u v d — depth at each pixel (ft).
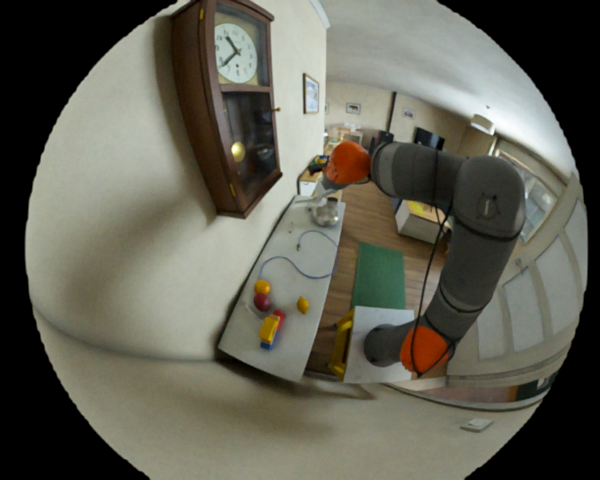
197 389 0.625
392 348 1.364
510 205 0.165
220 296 1.671
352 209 7.290
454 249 0.498
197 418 0.315
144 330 0.587
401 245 5.866
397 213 6.652
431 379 2.412
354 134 12.838
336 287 4.809
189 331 1.116
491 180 0.212
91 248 0.226
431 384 2.293
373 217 6.952
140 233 0.588
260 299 1.837
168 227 0.830
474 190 0.290
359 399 1.416
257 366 1.457
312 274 2.325
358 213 7.105
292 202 3.465
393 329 1.569
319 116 3.752
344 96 10.389
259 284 2.090
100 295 0.272
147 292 0.669
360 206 7.473
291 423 0.641
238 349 1.580
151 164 0.522
